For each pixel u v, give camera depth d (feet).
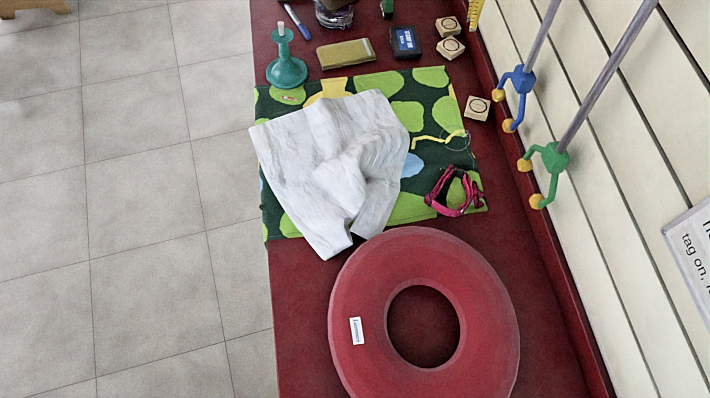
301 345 2.811
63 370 5.339
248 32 7.835
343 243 3.027
